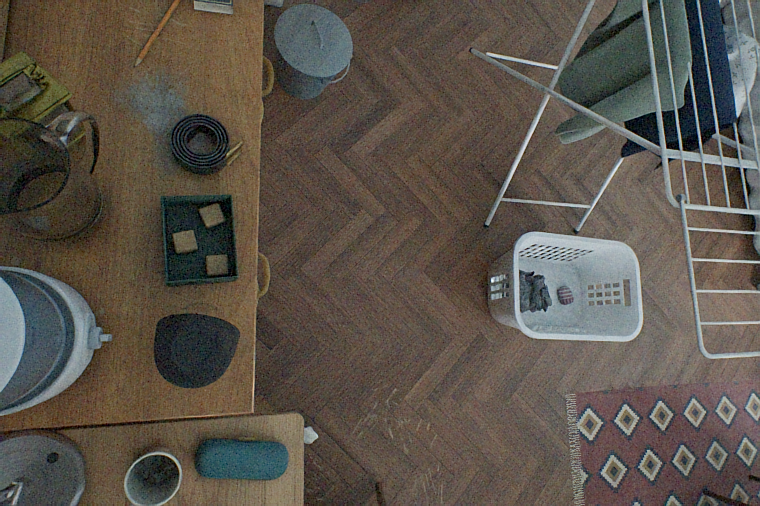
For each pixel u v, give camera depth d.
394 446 1.740
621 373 2.133
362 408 1.725
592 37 1.590
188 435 0.862
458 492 1.790
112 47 0.771
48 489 0.765
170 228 0.750
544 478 1.917
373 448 1.713
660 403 2.169
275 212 1.744
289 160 1.795
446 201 1.987
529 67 2.261
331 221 1.808
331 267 1.777
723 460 2.234
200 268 0.754
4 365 0.426
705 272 2.414
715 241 2.476
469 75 2.137
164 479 0.832
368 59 1.981
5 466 0.753
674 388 2.214
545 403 1.978
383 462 1.717
